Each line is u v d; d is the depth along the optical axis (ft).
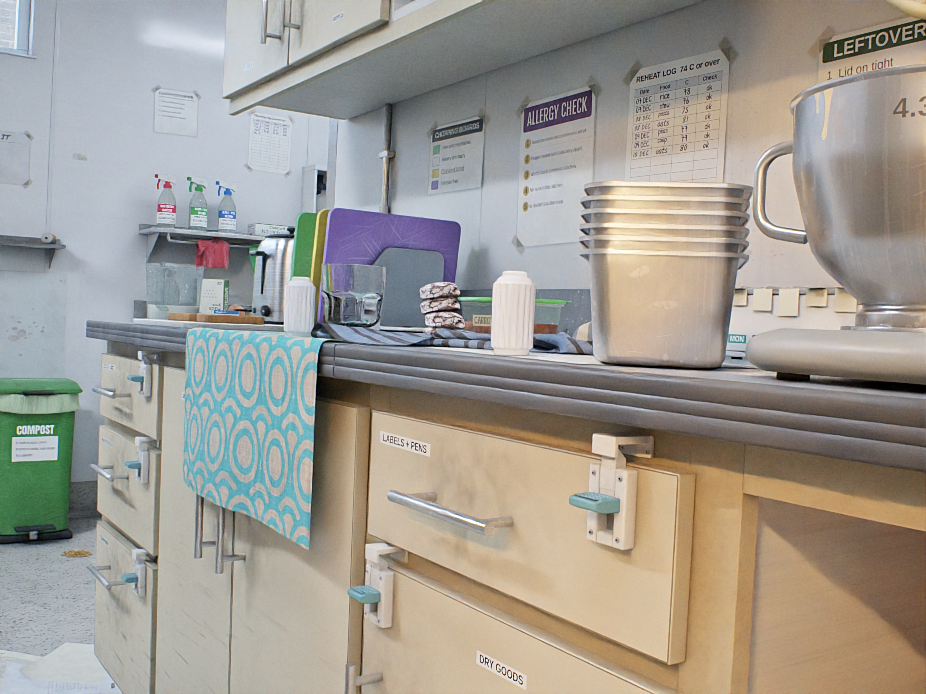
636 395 2.239
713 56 4.758
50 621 9.099
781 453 2.079
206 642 4.965
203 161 14.580
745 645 2.200
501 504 2.830
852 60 4.096
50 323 13.423
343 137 8.193
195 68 14.437
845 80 1.954
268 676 4.268
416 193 7.154
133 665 6.139
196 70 14.447
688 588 2.281
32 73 13.134
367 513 3.650
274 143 15.204
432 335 3.803
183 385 5.360
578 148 5.608
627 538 2.344
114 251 13.892
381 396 3.578
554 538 2.622
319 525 3.856
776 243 4.426
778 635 2.353
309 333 4.240
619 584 2.404
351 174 8.050
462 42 5.724
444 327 5.014
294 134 15.405
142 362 5.922
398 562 3.447
